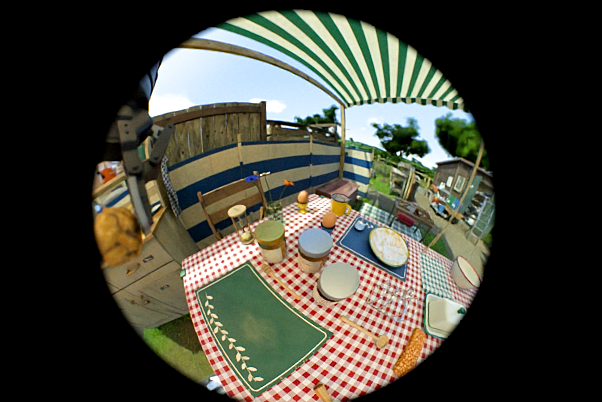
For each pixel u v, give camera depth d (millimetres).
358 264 255
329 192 1457
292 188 1502
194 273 200
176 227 437
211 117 520
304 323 132
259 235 234
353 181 2214
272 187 1268
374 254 267
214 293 166
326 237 226
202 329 70
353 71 344
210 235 841
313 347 78
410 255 216
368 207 1886
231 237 359
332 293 121
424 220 712
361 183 2071
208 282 192
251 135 907
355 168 2040
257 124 881
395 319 75
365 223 402
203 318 96
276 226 260
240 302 165
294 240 357
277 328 120
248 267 258
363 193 2116
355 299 166
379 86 415
